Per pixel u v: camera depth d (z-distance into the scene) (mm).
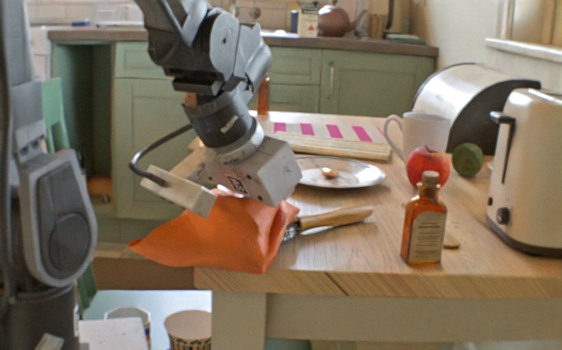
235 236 640
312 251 708
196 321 918
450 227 811
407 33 2824
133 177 2427
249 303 686
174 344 854
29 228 363
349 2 2530
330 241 742
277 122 1460
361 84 2337
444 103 1353
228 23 552
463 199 940
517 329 726
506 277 663
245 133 622
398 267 675
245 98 626
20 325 395
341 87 2339
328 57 2299
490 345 1594
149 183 624
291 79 2322
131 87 2321
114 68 2319
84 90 2722
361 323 719
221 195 713
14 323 394
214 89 572
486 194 974
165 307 1139
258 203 678
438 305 714
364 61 2305
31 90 359
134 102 2345
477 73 1379
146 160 2409
